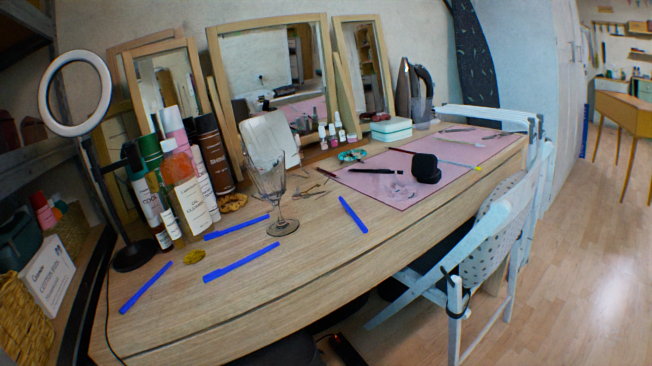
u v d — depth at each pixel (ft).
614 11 5.499
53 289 1.068
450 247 2.463
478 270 1.705
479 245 1.651
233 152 2.443
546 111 3.749
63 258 1.327
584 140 5.931
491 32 4.127
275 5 2.615
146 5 1.975
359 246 1.419
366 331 3.420
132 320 1.053
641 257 2.271
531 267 3.502
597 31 7.015
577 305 2.431
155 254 1.629
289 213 1.857
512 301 2.683
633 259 2.372
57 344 0.779
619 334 1.584
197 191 1.668
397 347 3.052
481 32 4.026
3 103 1.378
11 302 0.591
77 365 0.818
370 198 1.832
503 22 3.788
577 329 2.111
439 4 3.759
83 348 0.963
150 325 1.023
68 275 1.313
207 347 1.171
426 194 1.713
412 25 3.587
